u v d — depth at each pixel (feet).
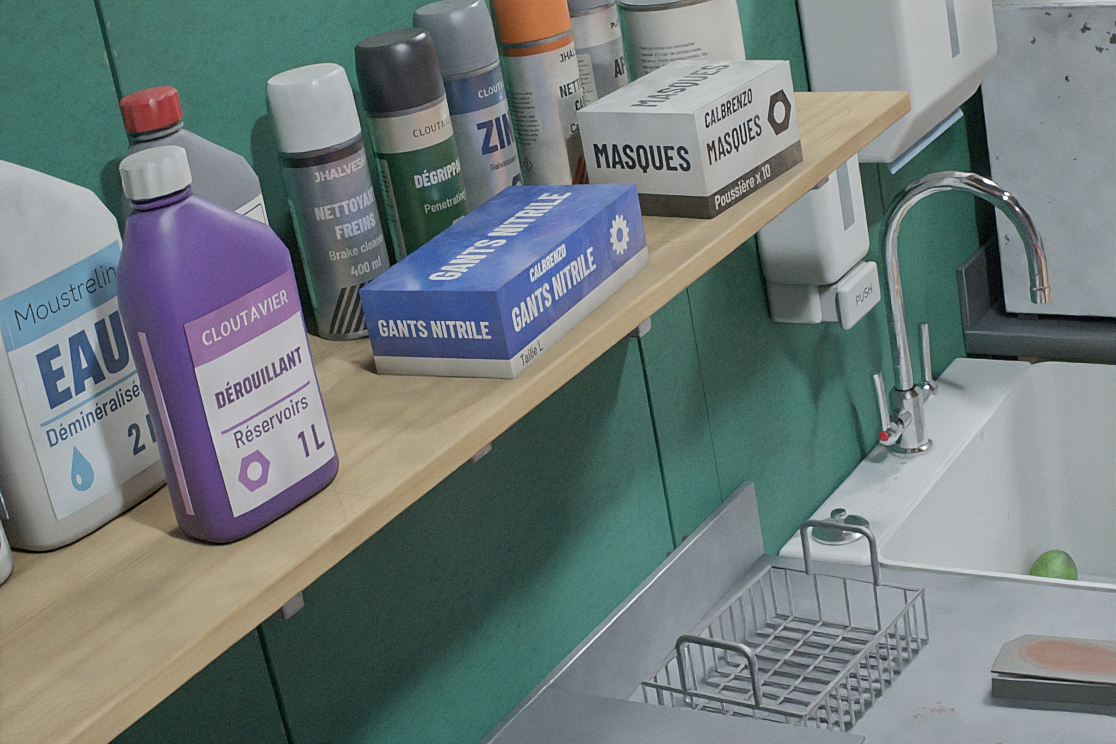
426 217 5.116
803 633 6.768
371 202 4.924
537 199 5.053
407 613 5.636
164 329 3.813
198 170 4.403
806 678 6.497
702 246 5.151
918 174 8.464
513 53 5.514
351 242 4.894
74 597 3.891
